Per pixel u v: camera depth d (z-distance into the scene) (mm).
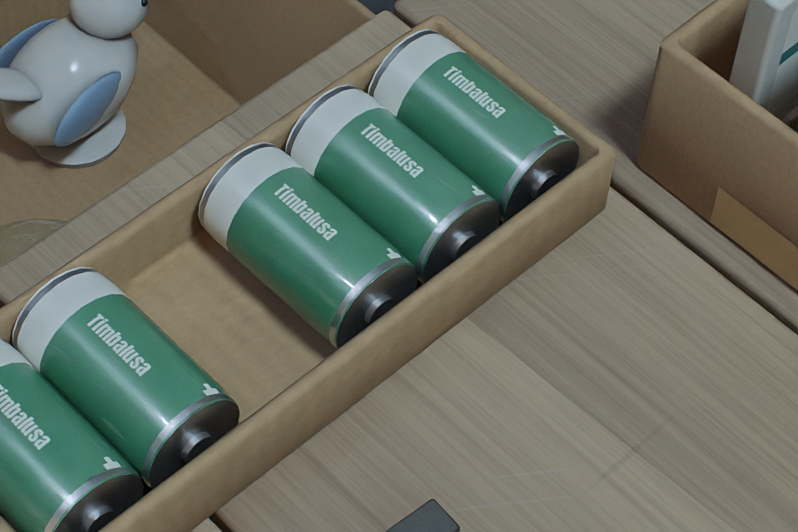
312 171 471
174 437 420
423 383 462
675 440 455
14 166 841
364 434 453
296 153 472
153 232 464
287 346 461
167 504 419
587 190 476
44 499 408
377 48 522
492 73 484
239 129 505
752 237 480
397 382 462
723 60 492
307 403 438
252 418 429
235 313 466
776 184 462
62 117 807
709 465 451
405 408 457
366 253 445
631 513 443
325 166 467
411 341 457
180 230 472
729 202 479
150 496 417
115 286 446
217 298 468
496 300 476
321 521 440
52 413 419
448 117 473
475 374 464
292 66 807
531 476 448
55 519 407
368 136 465
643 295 478
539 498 445
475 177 470
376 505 442
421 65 479
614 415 458
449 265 456
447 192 455
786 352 470
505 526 440
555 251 485
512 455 451
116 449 427
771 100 472
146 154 847
